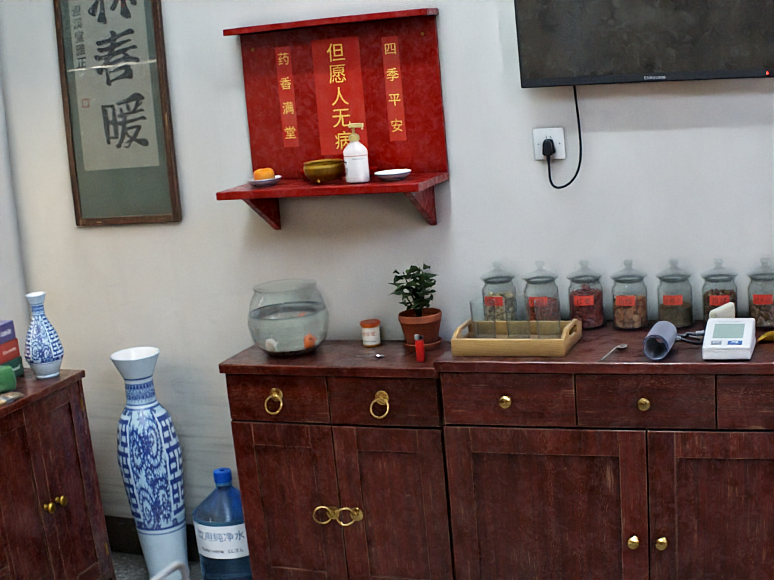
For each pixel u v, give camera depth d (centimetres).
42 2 388.8
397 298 366.2
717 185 326.1
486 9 338.1
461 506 324.9
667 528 305.9
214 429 399.0
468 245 354.9
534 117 340.1
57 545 360.6
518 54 330.1
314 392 349.4
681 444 300.1
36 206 406.2
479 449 319.5
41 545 354.3
